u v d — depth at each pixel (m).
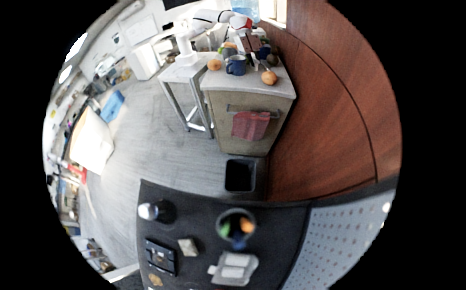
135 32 1.401
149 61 1.826
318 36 0.160
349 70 0.106
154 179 1.196
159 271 0.165
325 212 0.156
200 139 1.348
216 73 0.551
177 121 1.487
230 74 0.537
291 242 0.200
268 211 0.252
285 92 0.463
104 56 1.470
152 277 0.141
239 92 0.528
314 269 0.071
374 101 0.058
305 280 0.063
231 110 0.650
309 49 0.262
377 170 0.058
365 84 0.070
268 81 0.452
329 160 0.248
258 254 0.200
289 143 0.624
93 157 1.057
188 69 0.693
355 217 0.062
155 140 1.405
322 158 0.289
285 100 0.508
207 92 0.557
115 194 1.121
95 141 1.024
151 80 2.102
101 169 1.277
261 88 0.478
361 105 0.103
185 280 0.156
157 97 1.769
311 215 0.208
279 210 0.249
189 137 1.371
